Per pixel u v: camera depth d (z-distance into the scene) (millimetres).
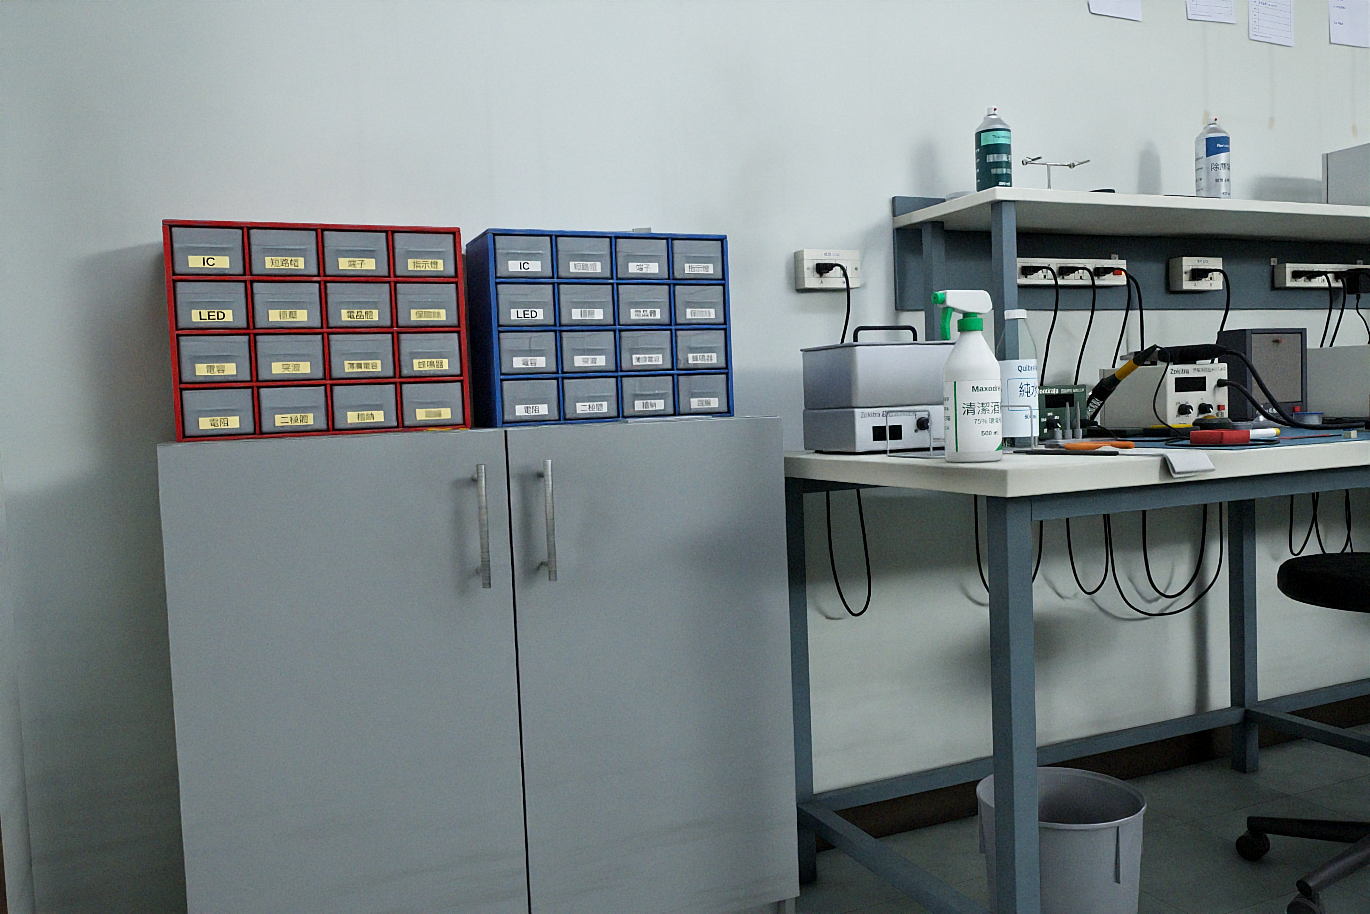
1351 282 2564
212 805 1373
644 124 1900
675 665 1626
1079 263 2248
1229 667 2528
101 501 1580
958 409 1439
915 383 1764
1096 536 2351
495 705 1516
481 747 1510
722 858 1668
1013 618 1381
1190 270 2369
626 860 1604
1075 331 2308
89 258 1564
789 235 2023
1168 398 2024
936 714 2195
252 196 1648
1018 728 1390
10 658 1502
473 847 1510
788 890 1717
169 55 1597
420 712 1475
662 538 1610
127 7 1573
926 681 2182
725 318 1790
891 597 2141
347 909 1444
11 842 1432
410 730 1470
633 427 1586
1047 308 2260
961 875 1961
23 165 1527
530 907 1549
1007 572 1376
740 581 1665
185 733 1358
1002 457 1533
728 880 1674
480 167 1787
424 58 1745
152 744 1618
